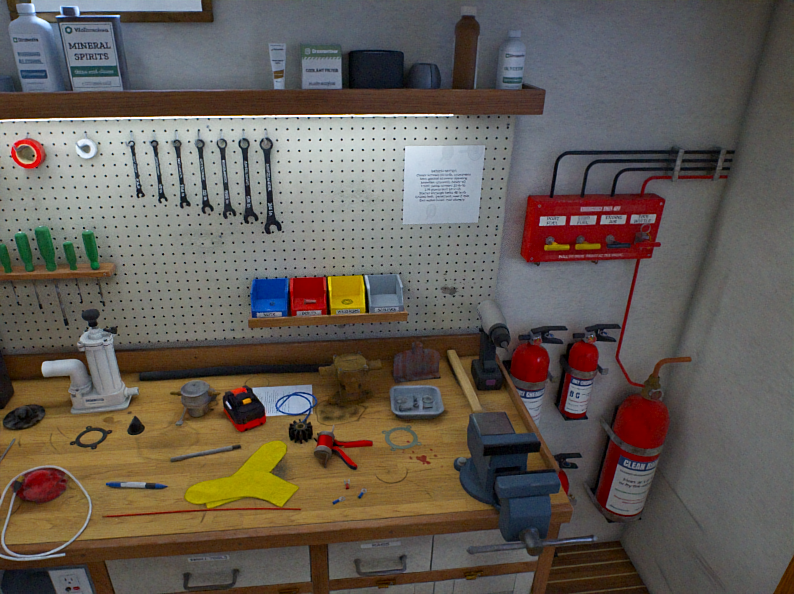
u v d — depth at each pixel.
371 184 1.439
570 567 2.117
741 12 1.367
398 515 1.180
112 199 1.383
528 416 1.423
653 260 1.660
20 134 1.291
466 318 1.651
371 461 1.319
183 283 1.504
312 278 1.528
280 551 1.207
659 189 1.559
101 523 1.147
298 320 1.442
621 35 1.362
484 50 1.345
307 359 1.660
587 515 2.137
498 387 1.562
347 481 1.262
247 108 1.174
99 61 1.176
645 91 1.431
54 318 1.507
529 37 1.342
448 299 1.615
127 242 1.436
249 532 1.136
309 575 1.252
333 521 1.164
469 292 1.613
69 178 1.348
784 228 1.377
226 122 1.332
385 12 1.284
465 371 1.649
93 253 1.393
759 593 1.497
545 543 1.035
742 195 1.510
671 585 1.891
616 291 1.695
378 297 1.558
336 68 1.215
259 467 1.292
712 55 1.407
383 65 1.201
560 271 1.642
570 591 2.028
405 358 1.591
